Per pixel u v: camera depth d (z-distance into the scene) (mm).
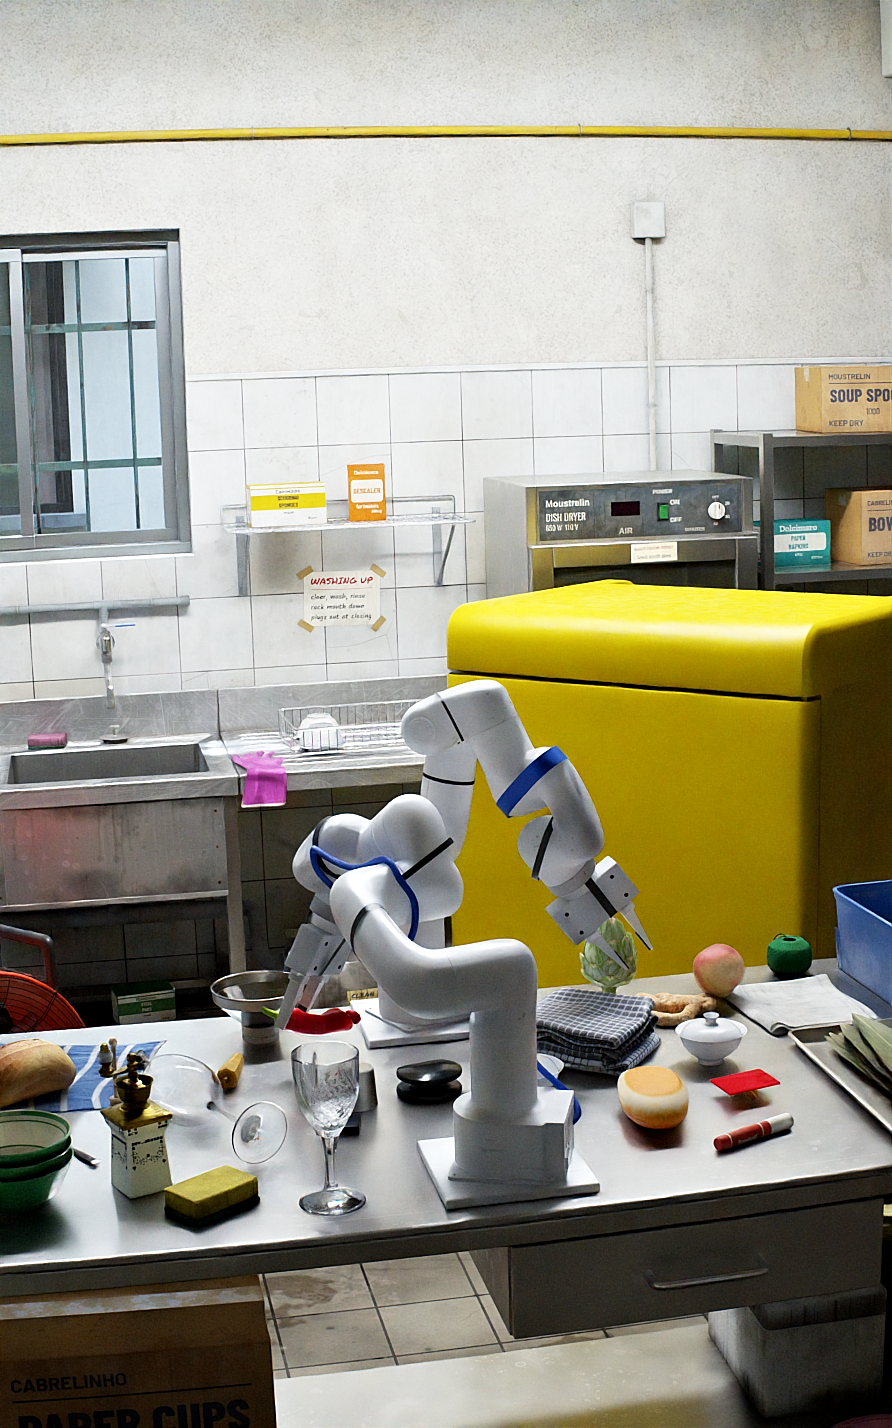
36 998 3583
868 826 3754
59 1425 2537
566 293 5200
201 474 5077
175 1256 2076
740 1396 2843
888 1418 2604
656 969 3697
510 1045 2210
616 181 5181
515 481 4919
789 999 2853
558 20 5083
